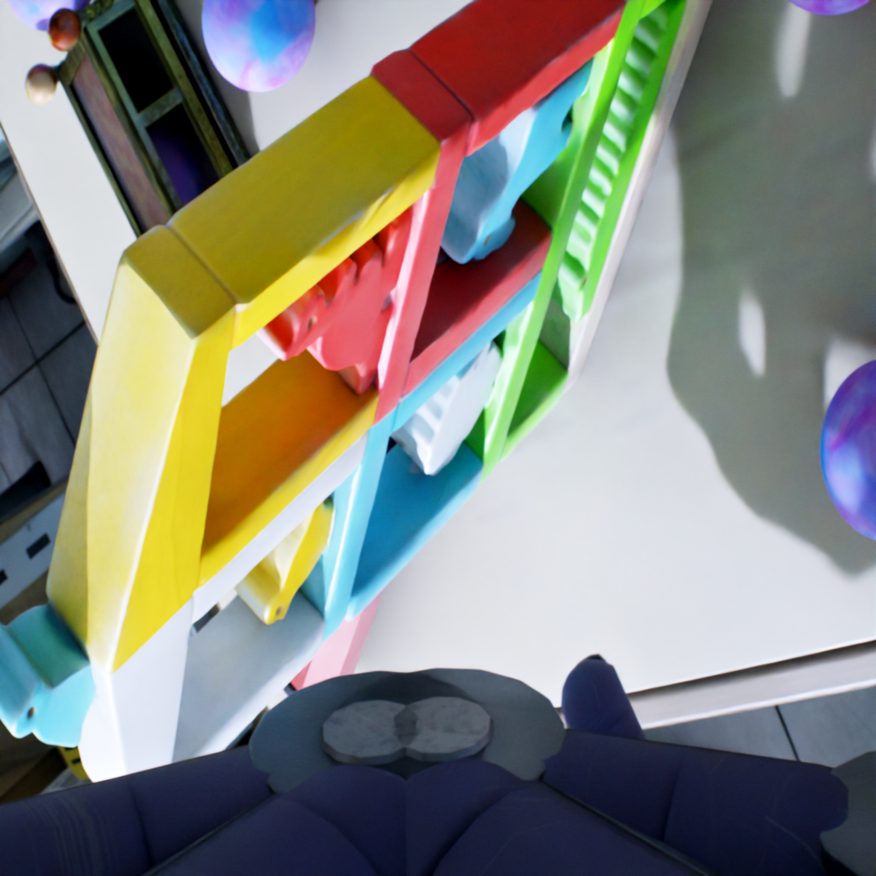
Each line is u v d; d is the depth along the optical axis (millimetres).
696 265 431
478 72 319
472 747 128
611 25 345
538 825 117
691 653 494
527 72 323
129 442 285
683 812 120
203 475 298
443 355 371
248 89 489
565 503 508
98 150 561
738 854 117
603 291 451
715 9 393
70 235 659
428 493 433
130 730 334
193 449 288
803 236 402
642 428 470
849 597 439
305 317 303
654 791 122
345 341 325
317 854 116
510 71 322
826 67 377
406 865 118
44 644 310
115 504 293
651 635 503
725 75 399
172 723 353
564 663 540
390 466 434
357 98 306
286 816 120
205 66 549
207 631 394
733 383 438
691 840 119
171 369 272
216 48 479
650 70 391
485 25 327
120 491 291
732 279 424
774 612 462
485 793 121
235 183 287
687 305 439
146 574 300
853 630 442
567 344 463
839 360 409
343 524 381
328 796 122
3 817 123
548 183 385
